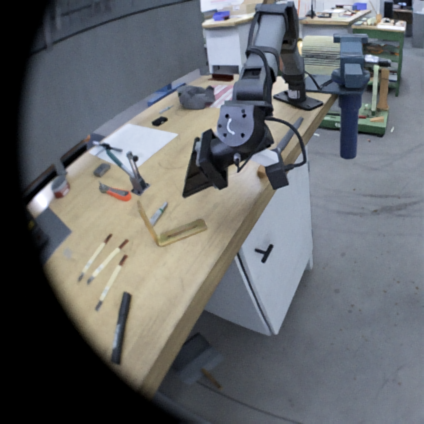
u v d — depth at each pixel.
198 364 0.777
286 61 0.811
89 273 0.336
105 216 0.471
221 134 0.403
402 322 1.081
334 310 1.151
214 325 1.022
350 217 1.689
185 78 4.119
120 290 0.330
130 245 0.420
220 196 0.568
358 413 0.699
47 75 0.478
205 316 1.055
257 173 0.617
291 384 0.815
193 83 1.212
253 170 0.651
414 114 2.944
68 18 0.503
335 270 1.355
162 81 1.030
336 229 1.604
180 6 1.024
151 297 0.337
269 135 0.506
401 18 7.199
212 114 0.914
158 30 0.938
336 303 1.185
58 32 0.480
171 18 0.992
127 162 0.654
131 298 0.324
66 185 0.507
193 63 1.210
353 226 1.625
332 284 1.280
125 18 0.751
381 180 1.999
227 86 1.146
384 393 0.776
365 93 3.426
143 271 0.377
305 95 0.986
